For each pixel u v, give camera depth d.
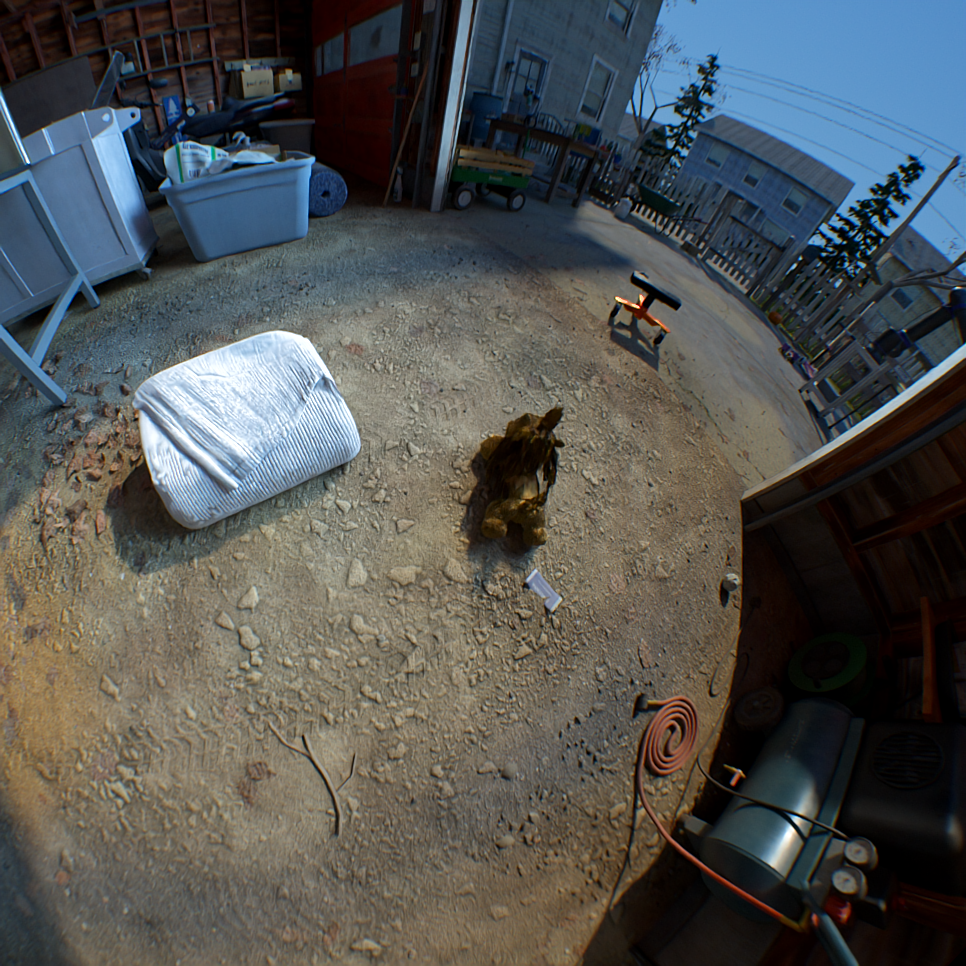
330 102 2.278
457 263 1.388
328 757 0.372
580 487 0.733
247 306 1.079
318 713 0.423
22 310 0.905
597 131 3.286
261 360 0.665
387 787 0.341
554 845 0.235
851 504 0.346
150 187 1.817
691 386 1.051
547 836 0.253
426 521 0.664
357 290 1.167
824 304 1.573
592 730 0.392
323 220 1.645
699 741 0.314
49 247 0.797
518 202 2.075
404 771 0.362
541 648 0.508
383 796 0.329
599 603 0.557
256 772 0.332
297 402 0.624
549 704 0.437
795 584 0.492
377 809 0.312
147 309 1.056
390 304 1.118
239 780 0.317
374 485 0.707
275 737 0.383
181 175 1.036
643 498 0.717
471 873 0.215
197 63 1.746
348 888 0.193
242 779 0.318
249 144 1.310
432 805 0.319
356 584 0.577
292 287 1.169
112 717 0.329
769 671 0.367
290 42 1.958
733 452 0.850
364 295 1.147
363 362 0.930
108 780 0.239
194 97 2.080
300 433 0.609
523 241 1.712
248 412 0.591
